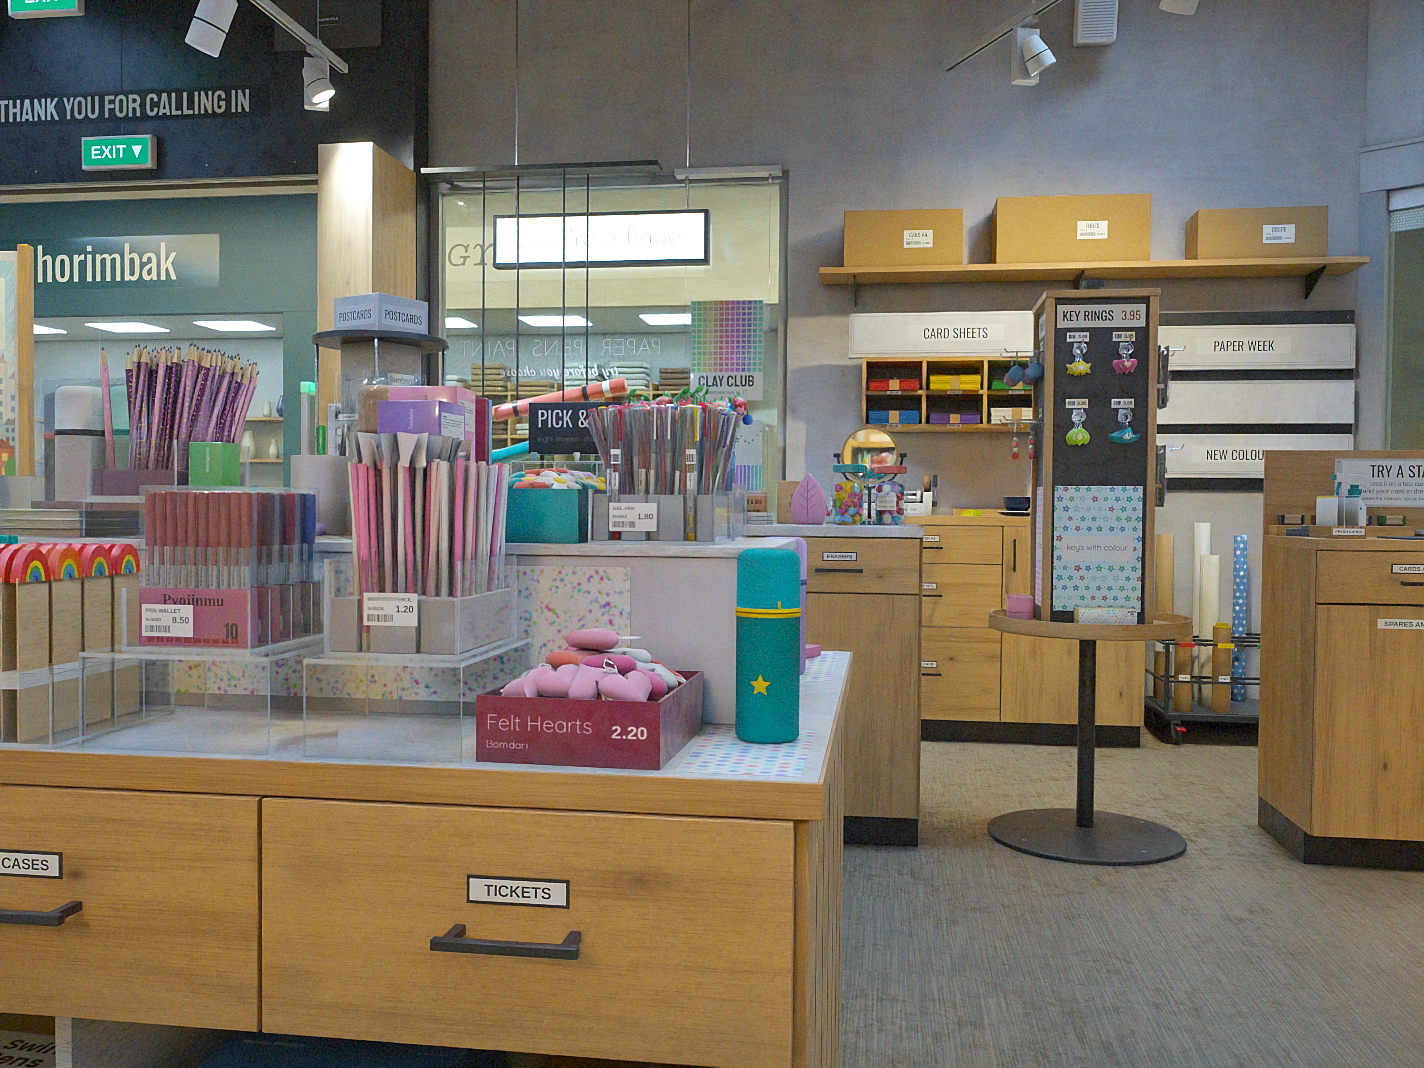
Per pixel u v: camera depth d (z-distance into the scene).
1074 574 3.186
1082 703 3.300
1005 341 4.871
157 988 1.068
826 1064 1.379
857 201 5.221
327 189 4.942
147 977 1.069
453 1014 1.028
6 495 1.664
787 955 0.984
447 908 1.026
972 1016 2.144
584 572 1.259
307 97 4.801
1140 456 3.155
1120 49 5.047
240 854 1.053
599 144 5.382
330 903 1.042
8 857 1.084
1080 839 3.211
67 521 1.360
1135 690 4.518
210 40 4.062
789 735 1.145
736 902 0.989
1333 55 4.926
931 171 5.172
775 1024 0.987
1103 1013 2.161
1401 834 2.986
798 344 5.273
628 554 1.248
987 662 4.595
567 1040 1.013
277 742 1.132
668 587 1.246
